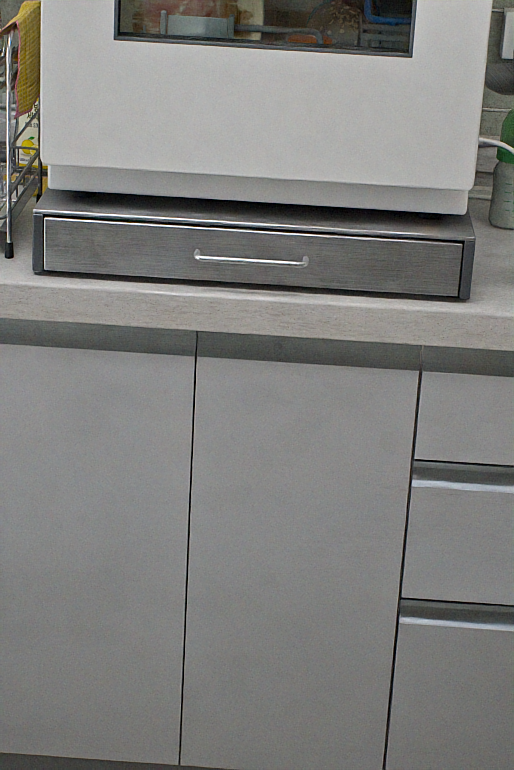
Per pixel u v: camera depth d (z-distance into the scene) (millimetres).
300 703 2410
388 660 2377
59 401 2259
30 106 2282
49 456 2289
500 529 2295
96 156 2148
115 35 2090
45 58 2106
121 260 2189
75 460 2290
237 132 2127
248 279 2190
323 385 2232
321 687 2399
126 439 2274
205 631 2375
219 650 2385
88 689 2420
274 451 2270
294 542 2318
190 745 2445
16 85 2218
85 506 2314
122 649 2393
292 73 2097
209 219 2172
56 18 2087
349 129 2119
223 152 2138
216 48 2090
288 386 2235
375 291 2219
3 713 2442
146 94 2116
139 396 2251
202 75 2103
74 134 2139
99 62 2104
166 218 2170
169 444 2274
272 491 2291
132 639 2386
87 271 2197
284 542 2318
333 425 2252
